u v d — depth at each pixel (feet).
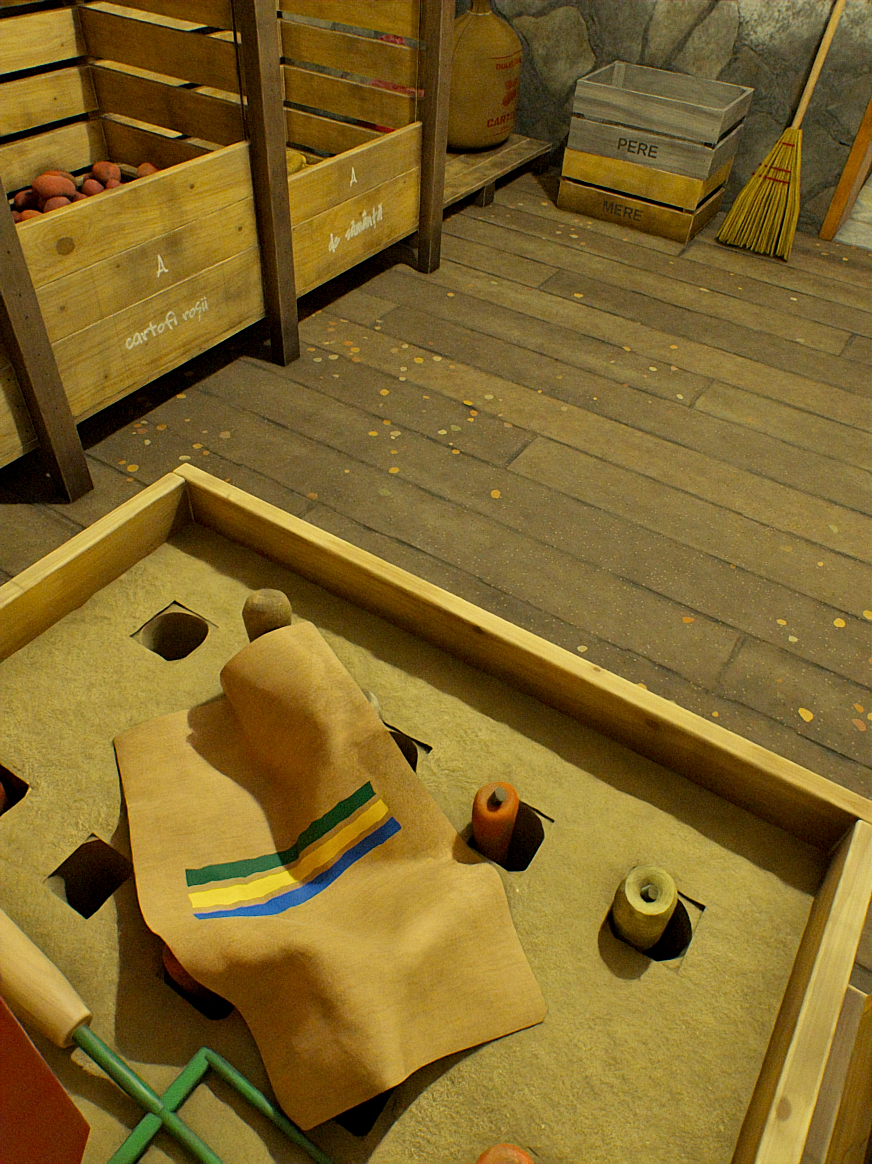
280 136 5.635
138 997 1.499
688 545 5.454
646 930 1.565
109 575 2.215
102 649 2.063
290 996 1.395
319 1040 1.336
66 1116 0.921
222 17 5.254
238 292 6.138
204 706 1.945
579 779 1.871
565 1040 1.491
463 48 8.944
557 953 1.597
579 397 6.662
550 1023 1.509
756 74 8.703
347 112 7.611
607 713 1.903
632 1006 1.537
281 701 1.752
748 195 8.611
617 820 1.804
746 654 4.803
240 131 5.702
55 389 4.942
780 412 6.659
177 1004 1.497
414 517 5.514
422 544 5.331
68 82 6.026
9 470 5.648
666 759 1.884
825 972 1.440
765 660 4.775
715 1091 1.433
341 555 2.127
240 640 2.113
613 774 1.884
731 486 5.932
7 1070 0.779
